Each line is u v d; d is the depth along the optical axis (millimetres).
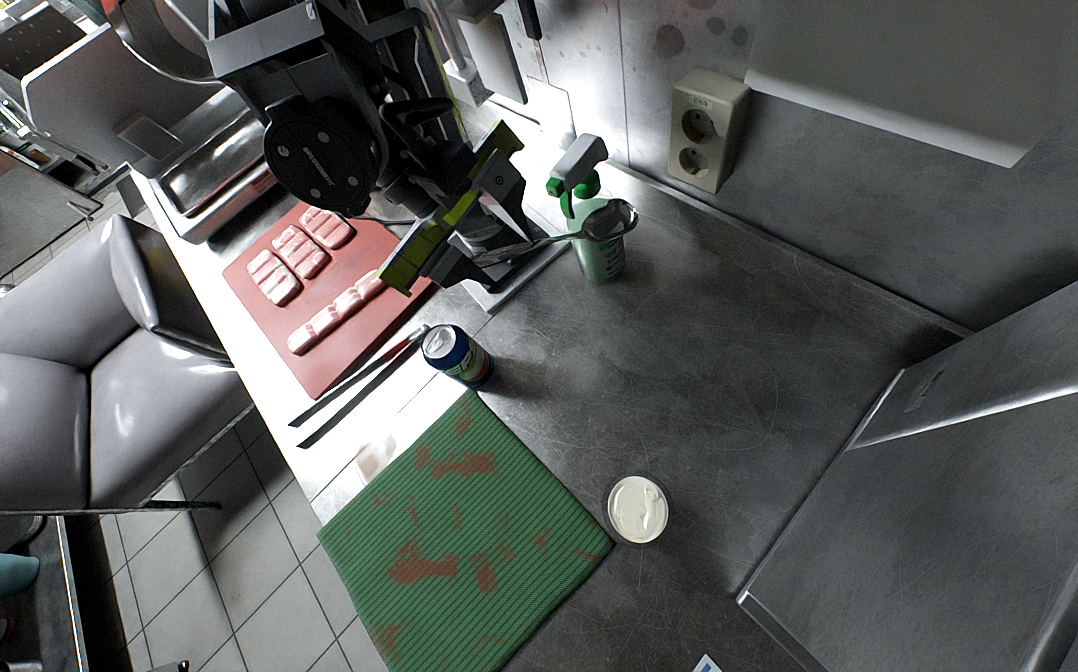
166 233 941
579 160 401
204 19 722
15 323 1237
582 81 519
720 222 515
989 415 233
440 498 515
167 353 1301
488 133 356
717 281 560
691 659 392
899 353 466
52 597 1369
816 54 302
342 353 641
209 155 928
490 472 516
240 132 942
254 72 248
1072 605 127
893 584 205
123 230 1257
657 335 546
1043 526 153
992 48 235
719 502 444
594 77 497
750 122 391
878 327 458
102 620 1470
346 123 234
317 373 636
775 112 365
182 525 1565
